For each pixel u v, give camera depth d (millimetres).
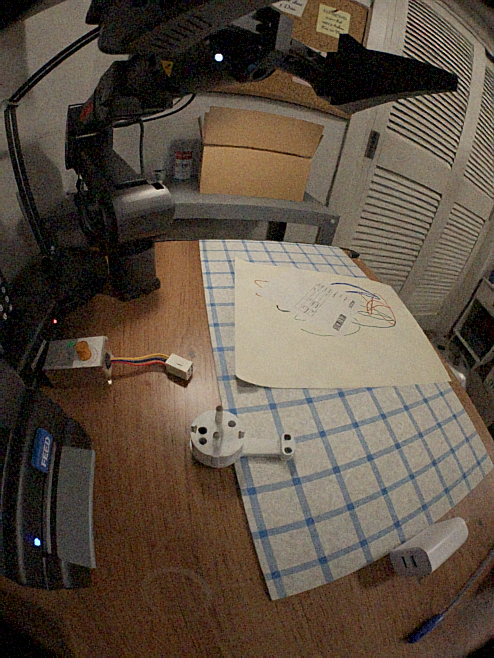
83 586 60
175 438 181
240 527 137
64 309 245
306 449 188
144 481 149
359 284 397
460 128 610
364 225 916
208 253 391
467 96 482
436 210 903
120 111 150
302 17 297
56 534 72
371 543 127
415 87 69
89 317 256
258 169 450
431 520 137
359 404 227
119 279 270
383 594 91
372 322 327
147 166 569
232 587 100
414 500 154
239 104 506
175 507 140
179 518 134
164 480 154
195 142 559
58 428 115
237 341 246
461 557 100
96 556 92
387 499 156
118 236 209
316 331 295
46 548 56
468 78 408
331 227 504
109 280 311
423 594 81
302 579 107
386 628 62
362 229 915
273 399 220
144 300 293
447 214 922
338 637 63
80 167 273
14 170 152
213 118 347
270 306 315
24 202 186
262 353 254
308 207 492
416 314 1469
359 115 559
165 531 124
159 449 171
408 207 873
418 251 1060
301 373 245
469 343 1450
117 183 208
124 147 508
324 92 109
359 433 204
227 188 464
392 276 1136
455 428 212
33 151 242
